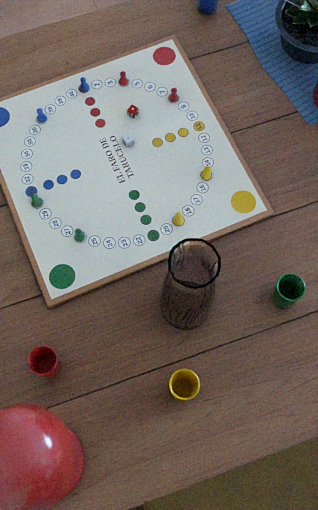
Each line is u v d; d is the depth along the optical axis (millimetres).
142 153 995
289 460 1132
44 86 1045
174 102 1030
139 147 999
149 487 824
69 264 928
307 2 997
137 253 933
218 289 923
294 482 1119
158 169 984
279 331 898
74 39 1096
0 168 989
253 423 852
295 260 938
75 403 865
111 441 846
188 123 1015
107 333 901
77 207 962
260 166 997
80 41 1094
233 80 1059
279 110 1036
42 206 963
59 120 1020
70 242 941
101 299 920
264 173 993
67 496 821
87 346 894
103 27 1104
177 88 1040
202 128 1011
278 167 996
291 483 1117
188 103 1029
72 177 981
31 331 903
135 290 924
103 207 961
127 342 895
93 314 911
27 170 987
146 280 930
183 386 867
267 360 883
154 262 928
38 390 872
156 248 935
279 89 1051
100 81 1047
